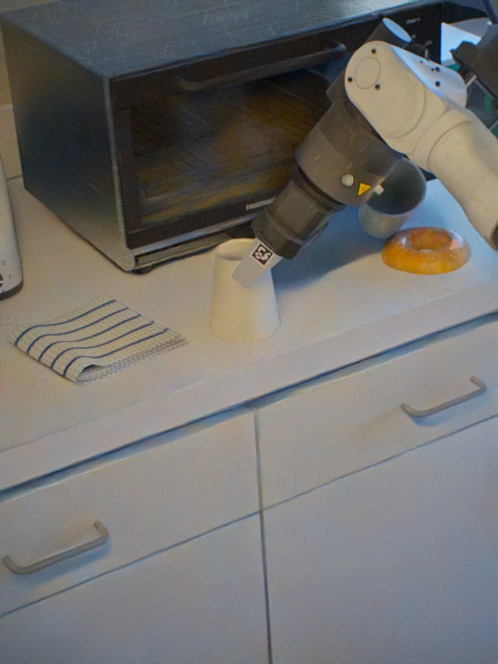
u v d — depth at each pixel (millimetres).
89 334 1519
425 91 1296
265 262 1444
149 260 1627
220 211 1636
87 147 1602
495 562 1840
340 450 1605
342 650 1750
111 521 1470
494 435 1736
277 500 1585
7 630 1456
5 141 1897
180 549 1538
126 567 1507
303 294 1586
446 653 1864
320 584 1679
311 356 1498
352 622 1738
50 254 1711
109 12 1704
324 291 1590
